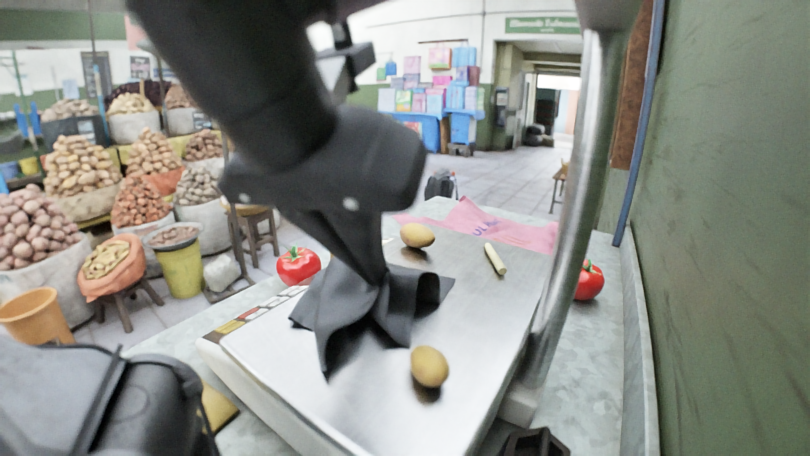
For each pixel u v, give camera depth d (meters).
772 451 0.092
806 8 0.112
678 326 0.257
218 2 0.073
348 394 0.196
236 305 0.466
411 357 0.209
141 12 0.069
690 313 0.237
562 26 6.033
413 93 7.088
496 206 3.789
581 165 0.188
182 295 1.828
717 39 0.255
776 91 0.146
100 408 0.121
